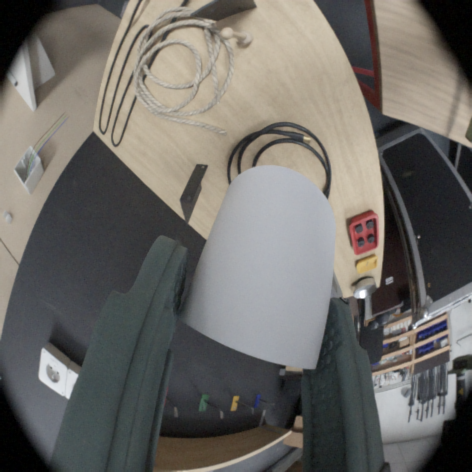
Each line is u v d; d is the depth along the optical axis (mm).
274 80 186
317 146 245
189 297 51
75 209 243
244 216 52
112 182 339
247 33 121
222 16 106
